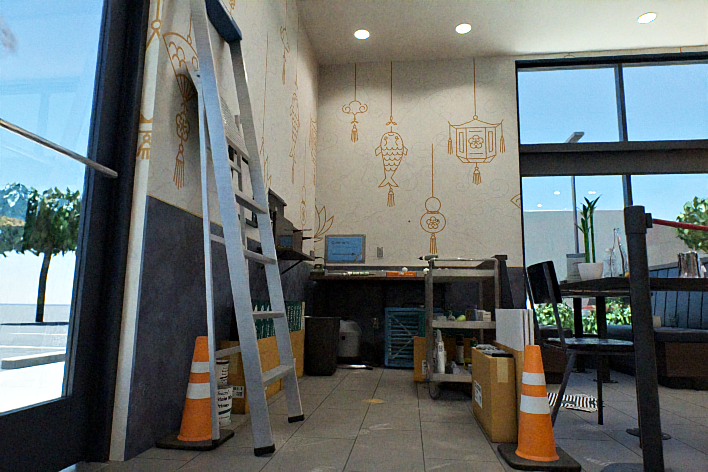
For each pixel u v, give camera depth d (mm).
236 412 2560
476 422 2463
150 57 2033
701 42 5058
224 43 2763
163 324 2047
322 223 5363
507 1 4433
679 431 2347
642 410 1645
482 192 5189
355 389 3372
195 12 2204
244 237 2533
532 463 1761
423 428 2324
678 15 4602
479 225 5138
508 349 2289
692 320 3959
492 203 5157
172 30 2154
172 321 2125
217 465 1747
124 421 1801
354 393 3219
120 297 1857
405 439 2127
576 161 5161
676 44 5104
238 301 1965
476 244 5111
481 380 2379
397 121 5438
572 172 5148
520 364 2088
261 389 1897
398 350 4583
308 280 5003
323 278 4684
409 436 2178
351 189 5382
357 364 4584
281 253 3511
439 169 5289
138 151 1971
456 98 5391
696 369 3626
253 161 2624
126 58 1982
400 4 4503
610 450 2012
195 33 2187
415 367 3790
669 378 3670
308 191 5068
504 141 5245
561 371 3744
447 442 2091
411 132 5396
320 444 2030
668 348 3673
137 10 2026
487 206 5159
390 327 4589
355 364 4580
